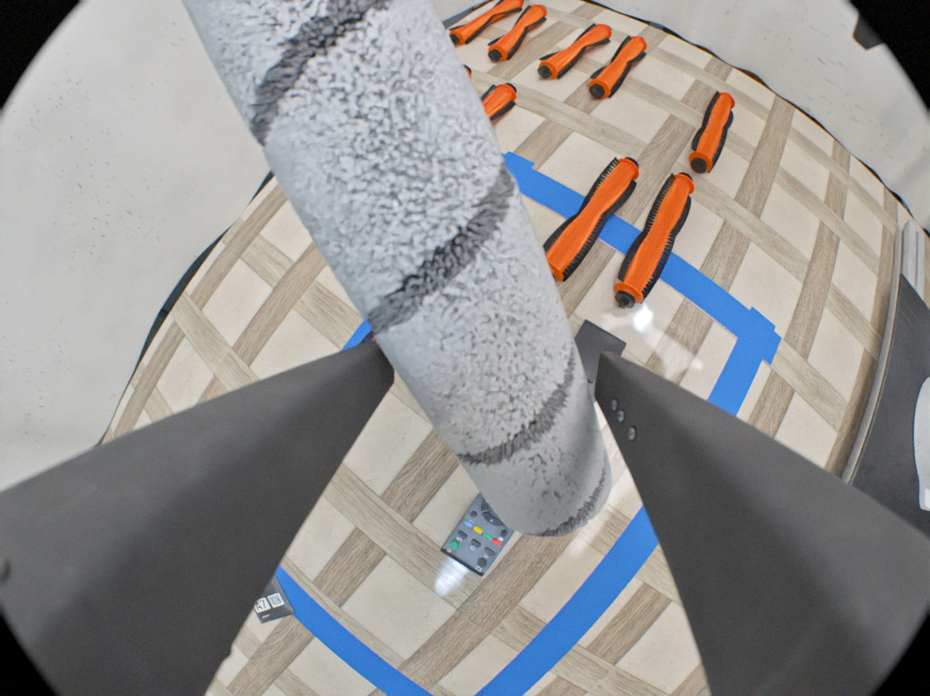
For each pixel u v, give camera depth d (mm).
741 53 378
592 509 131
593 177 387
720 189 365
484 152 70
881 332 297
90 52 152
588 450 115
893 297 292
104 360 370
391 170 63
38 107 139
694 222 360
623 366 95
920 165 242
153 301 418
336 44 51
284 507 55
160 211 347
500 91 403
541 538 318
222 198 405
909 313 252
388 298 82
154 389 409
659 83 410
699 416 61
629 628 286
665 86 408
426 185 68
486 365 87
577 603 299
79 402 349
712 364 328
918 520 201
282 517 54
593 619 293
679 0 373
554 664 287
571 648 289
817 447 291
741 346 327
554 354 94
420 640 308
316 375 75
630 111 403
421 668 301
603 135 398
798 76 331
